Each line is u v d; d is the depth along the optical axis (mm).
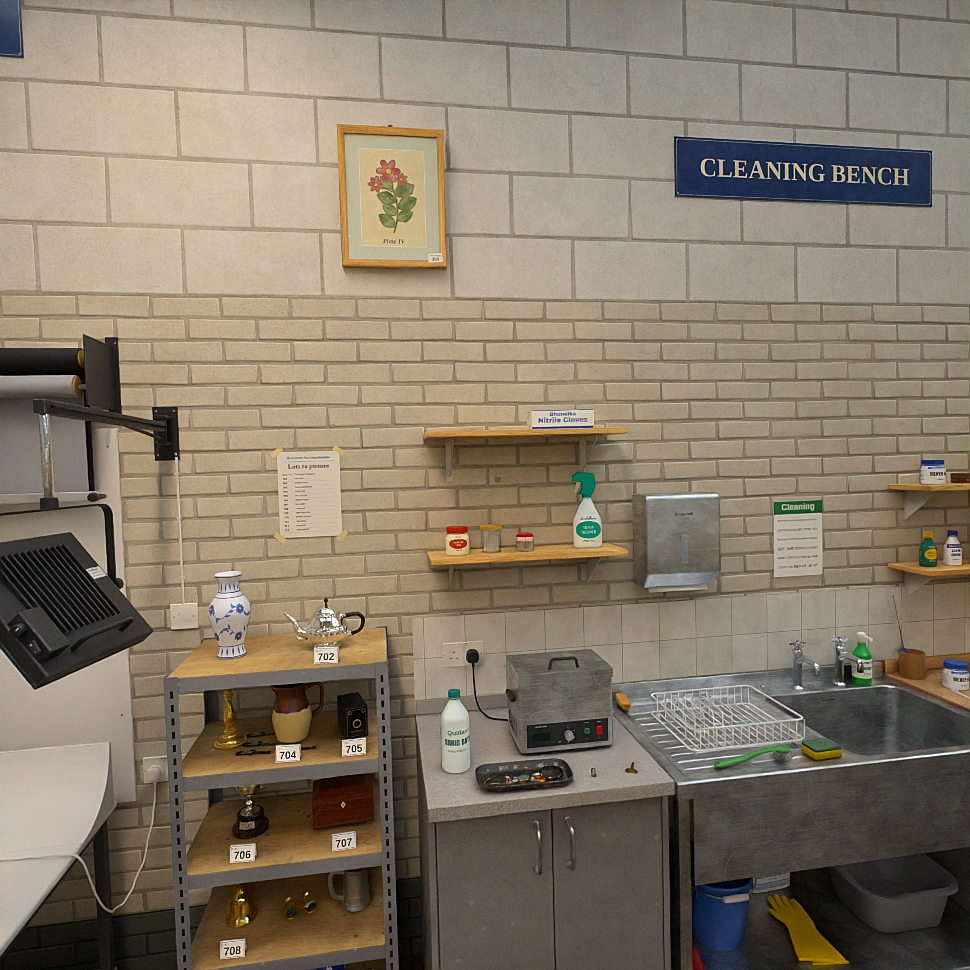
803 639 2454
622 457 2318
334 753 1853
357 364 2160
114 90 2007
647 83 2279
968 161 2496
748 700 2234
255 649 1972
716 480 2382
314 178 2113
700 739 1884
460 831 1674
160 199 2041
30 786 1890
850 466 2467
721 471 2381
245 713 2145
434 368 2199
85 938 2092
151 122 2028
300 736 1934
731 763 1816
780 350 2400
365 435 2170
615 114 2267
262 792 2165
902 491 2510
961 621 2563
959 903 2211
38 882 1595
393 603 2208
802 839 1797
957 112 2481
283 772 1775
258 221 2090
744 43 2332
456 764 1790
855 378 2457
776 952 1998
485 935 1696
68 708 2043
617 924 1754
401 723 2228
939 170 2478
